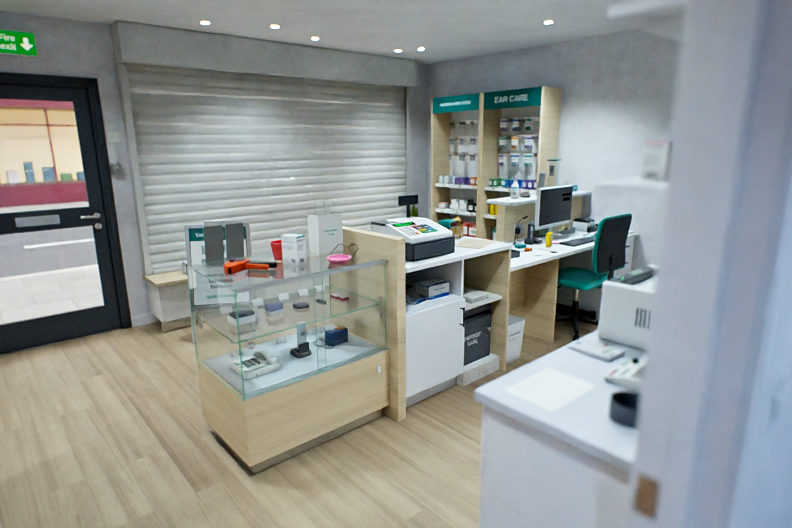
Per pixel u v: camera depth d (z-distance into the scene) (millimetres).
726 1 610
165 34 4024
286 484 2348
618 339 1626
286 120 5024
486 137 5323
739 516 718
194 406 3061
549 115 4791
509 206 4144
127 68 4052
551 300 3915
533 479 1257
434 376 3051
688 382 704
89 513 2176
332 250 2757
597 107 4653
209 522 2116
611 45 4468
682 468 730
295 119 5089
